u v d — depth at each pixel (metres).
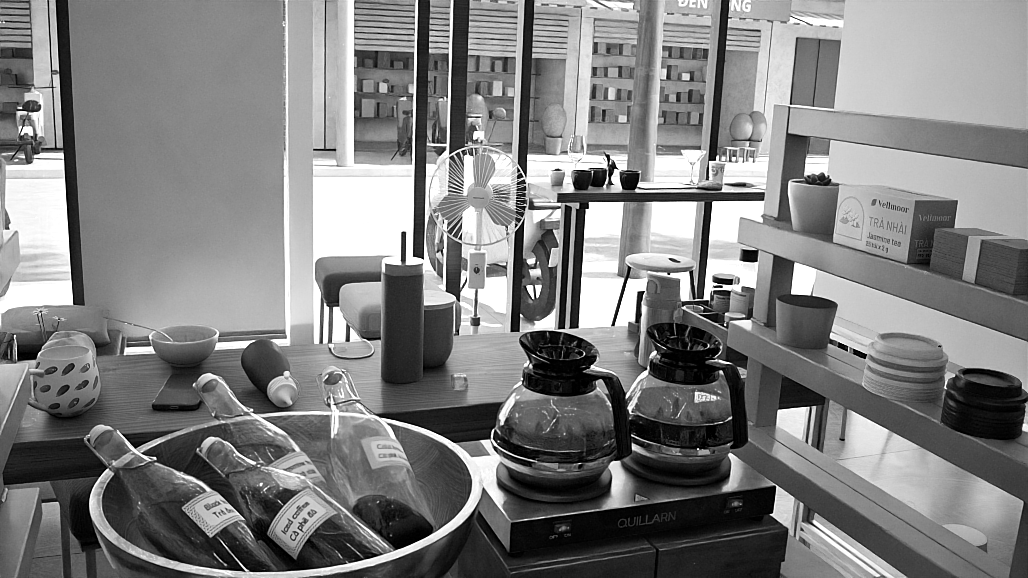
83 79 3.730
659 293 1.721
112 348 3.688
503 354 1.810
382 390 1.584
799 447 1.377
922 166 2.415
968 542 1.106
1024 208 2.122
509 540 1.111
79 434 1.342
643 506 1.164
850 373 1.204
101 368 1.625
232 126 3.972
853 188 1.171
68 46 3.712
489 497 1.174
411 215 4.360
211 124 3.940
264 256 4.145
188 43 3.835
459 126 4.301
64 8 3.675
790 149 1.357
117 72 3.768
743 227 1.390
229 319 4.155
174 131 3.896
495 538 1.171
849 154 2.678
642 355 1.763
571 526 1.134
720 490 1.210
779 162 1.367
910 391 1.103
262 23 3.917
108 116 3.794
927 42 2.377
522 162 4.495
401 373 1.616
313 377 1.632
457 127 4.299
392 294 1.586
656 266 4.180
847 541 3.335
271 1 3.909
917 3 2.402
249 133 4.002
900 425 1.101
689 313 1.938
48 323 3.568
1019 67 2.116
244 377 1.615
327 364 1.704
